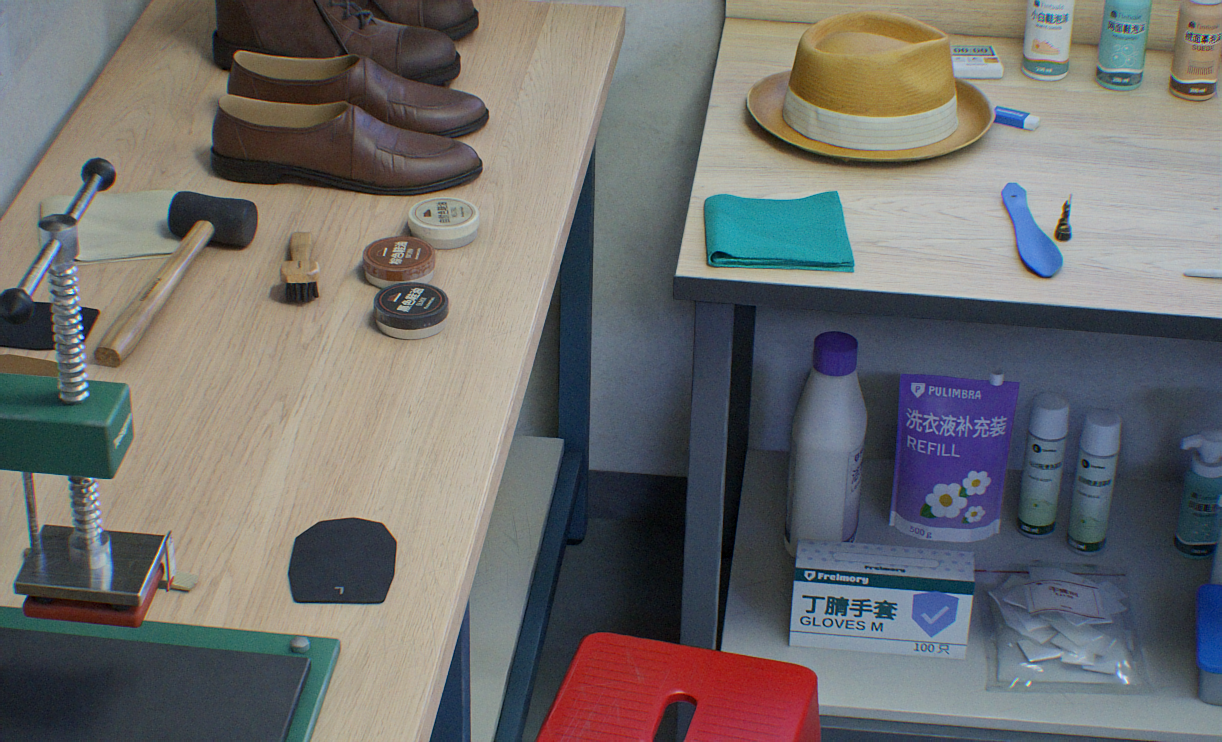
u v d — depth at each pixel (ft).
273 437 7.832
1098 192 9.381
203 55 10.250
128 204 9.089
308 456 7.746
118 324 8.229
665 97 11.028
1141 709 10.001
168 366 8.177
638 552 11.936
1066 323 8.683
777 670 8.721
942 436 10.731
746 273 8.785
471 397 8.056
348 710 6.707
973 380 10.653
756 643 10.331
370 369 8.188
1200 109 10.034
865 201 9.268
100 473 6.113
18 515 7.437
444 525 7.450
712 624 9.623
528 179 9.356
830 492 10.609
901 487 10.937
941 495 10.848
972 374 11.552
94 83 10.235
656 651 8.795
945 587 10.089
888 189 9.355
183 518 7.447
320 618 7.049
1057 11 10.051
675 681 8.658
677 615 11.522
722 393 9.103
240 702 6.586
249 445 7.790
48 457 6.107
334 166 9.211
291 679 6.675
